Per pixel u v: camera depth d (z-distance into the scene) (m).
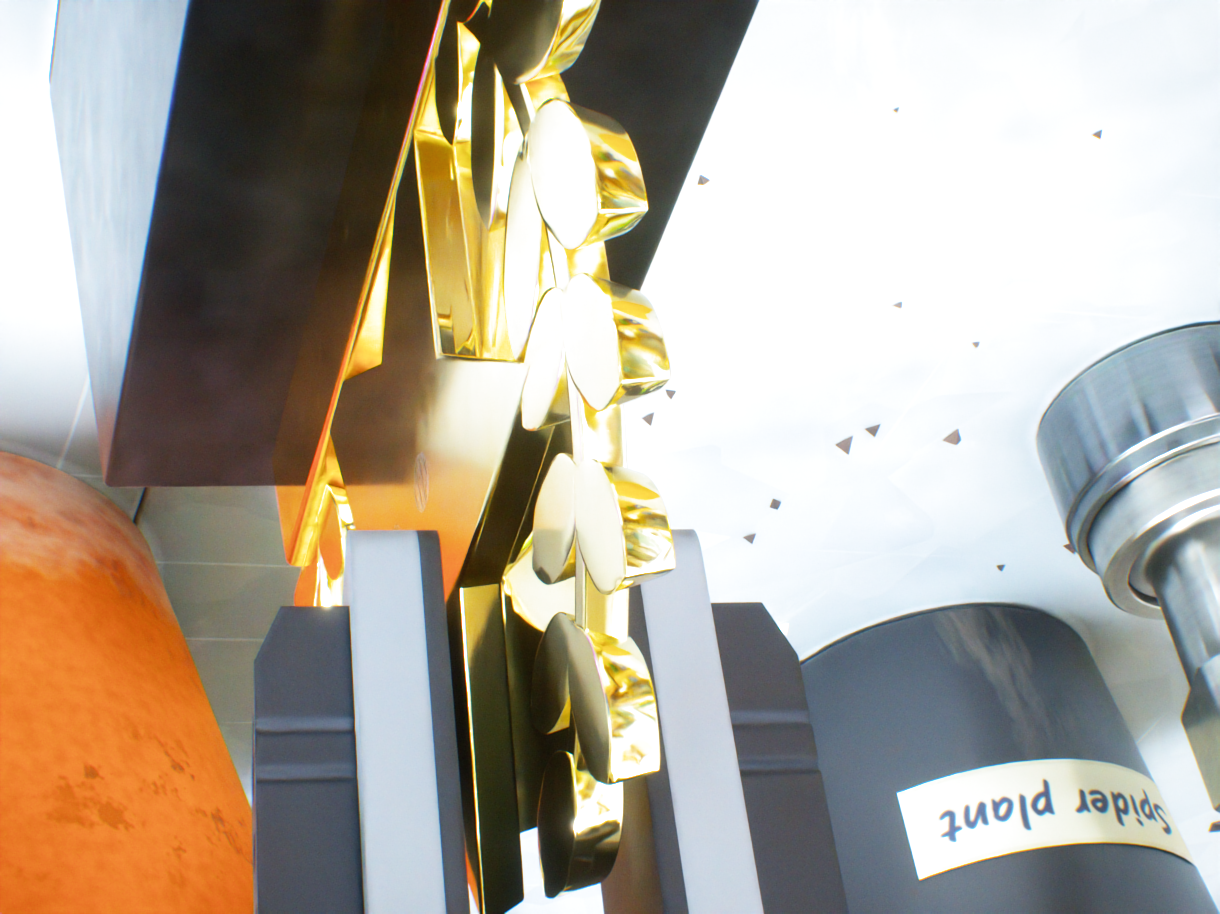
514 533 0.186
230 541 0.389
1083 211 0.364
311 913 0.166
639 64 0.219
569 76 0.219
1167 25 0.334
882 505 0.419
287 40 0.208
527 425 0.172
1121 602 0.401
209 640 0.412
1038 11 0.327
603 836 0.164
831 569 0.432
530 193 0.171
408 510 0.203
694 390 0.381
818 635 0.450
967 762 0.429
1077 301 0.382
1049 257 0.371
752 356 0.377
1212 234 0.375
